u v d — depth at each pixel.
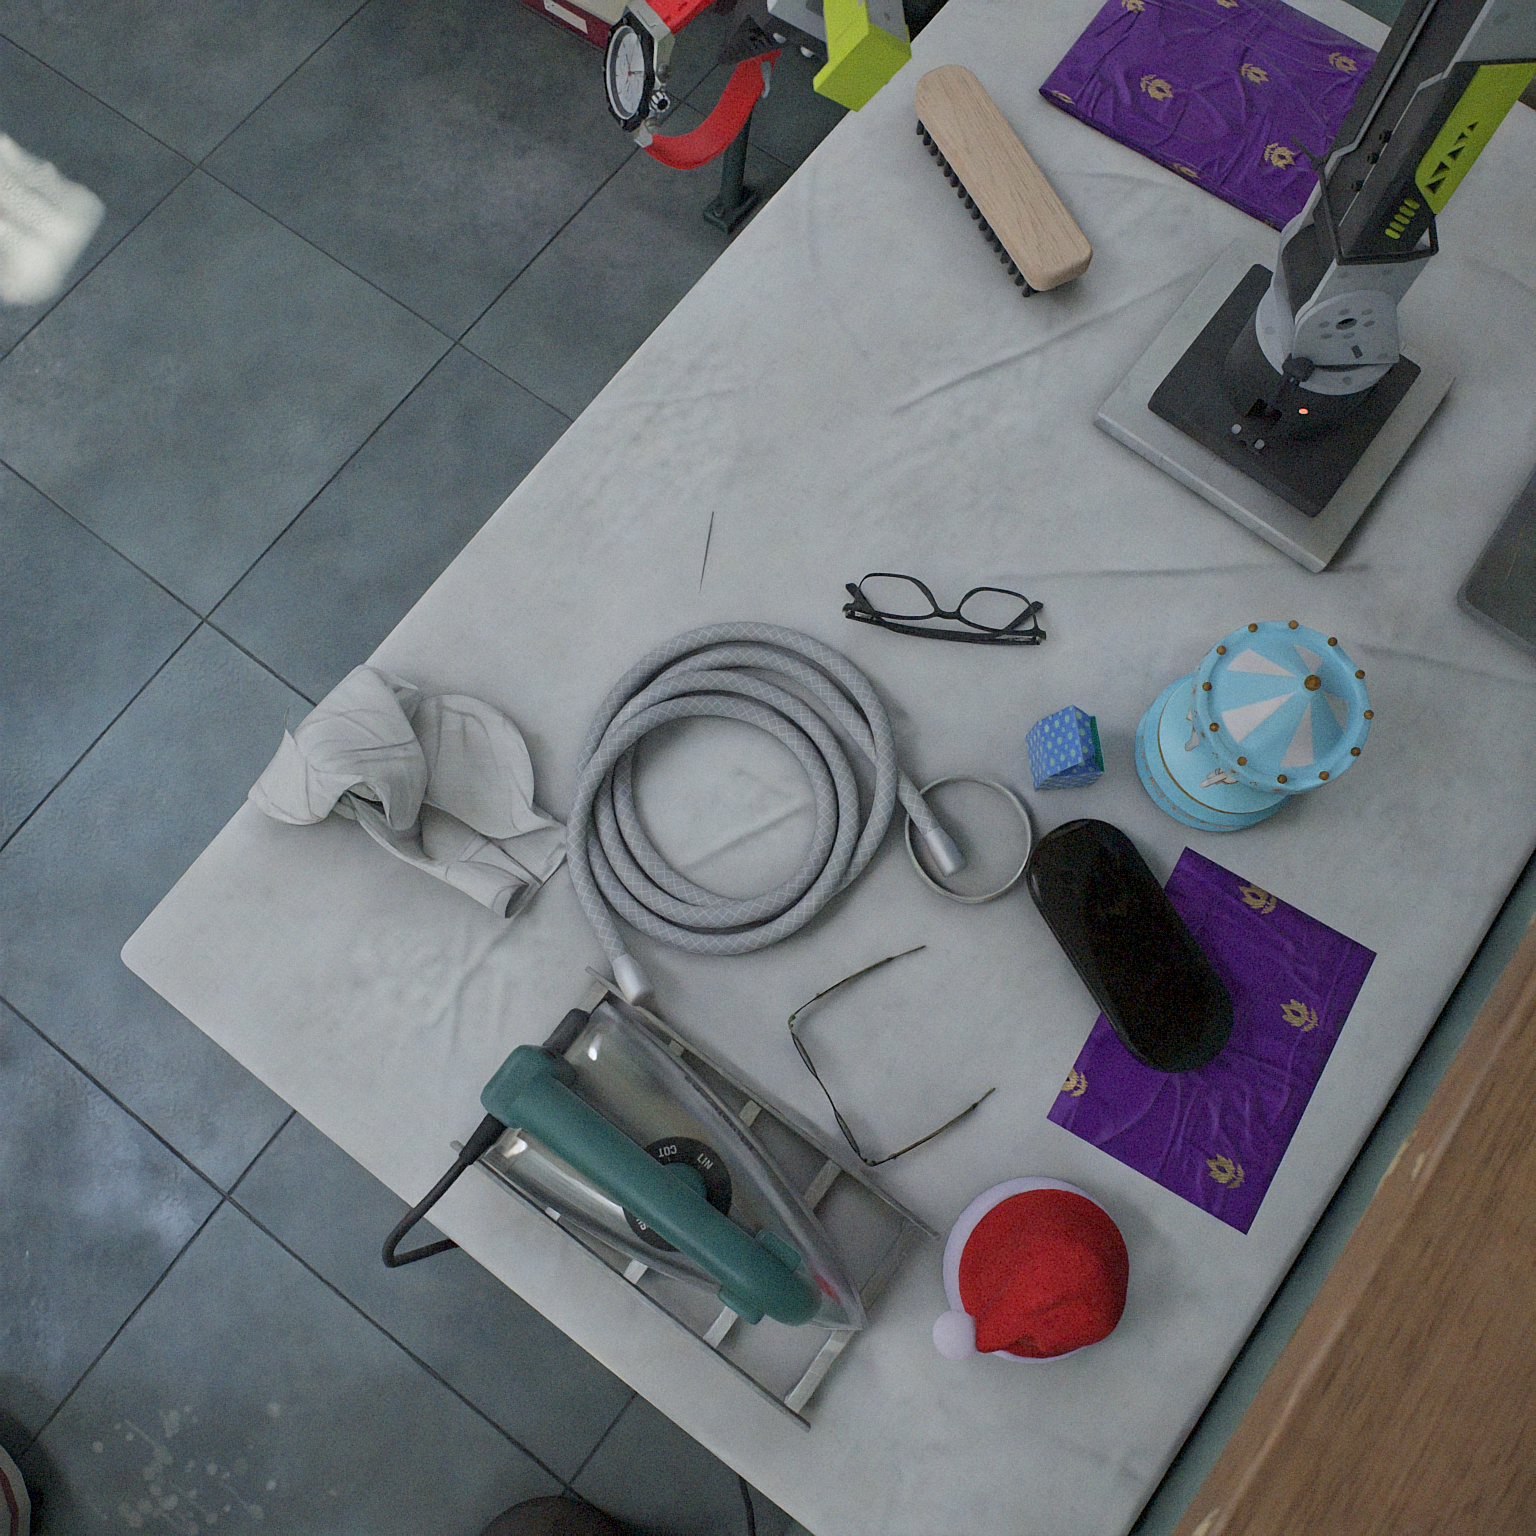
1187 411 0.828
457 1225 0.726
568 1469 1.426
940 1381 0.704
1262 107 0.922
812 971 0.764
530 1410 1.443
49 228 1.860
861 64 0.435
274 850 0.783
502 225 1.858
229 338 1.809
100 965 1.574
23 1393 1.444
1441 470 0.852
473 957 0.766
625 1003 0.759
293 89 1.925
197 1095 1.533
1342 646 0.819
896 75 0.937
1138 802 0.791
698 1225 0.588
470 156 1.891
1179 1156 0.736
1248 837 0.786
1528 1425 0.264
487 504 1.739
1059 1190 0.693
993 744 0.801
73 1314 1.467
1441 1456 0.263
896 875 0.779
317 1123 0.743
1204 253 0.897
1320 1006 0.758
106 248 1.850
